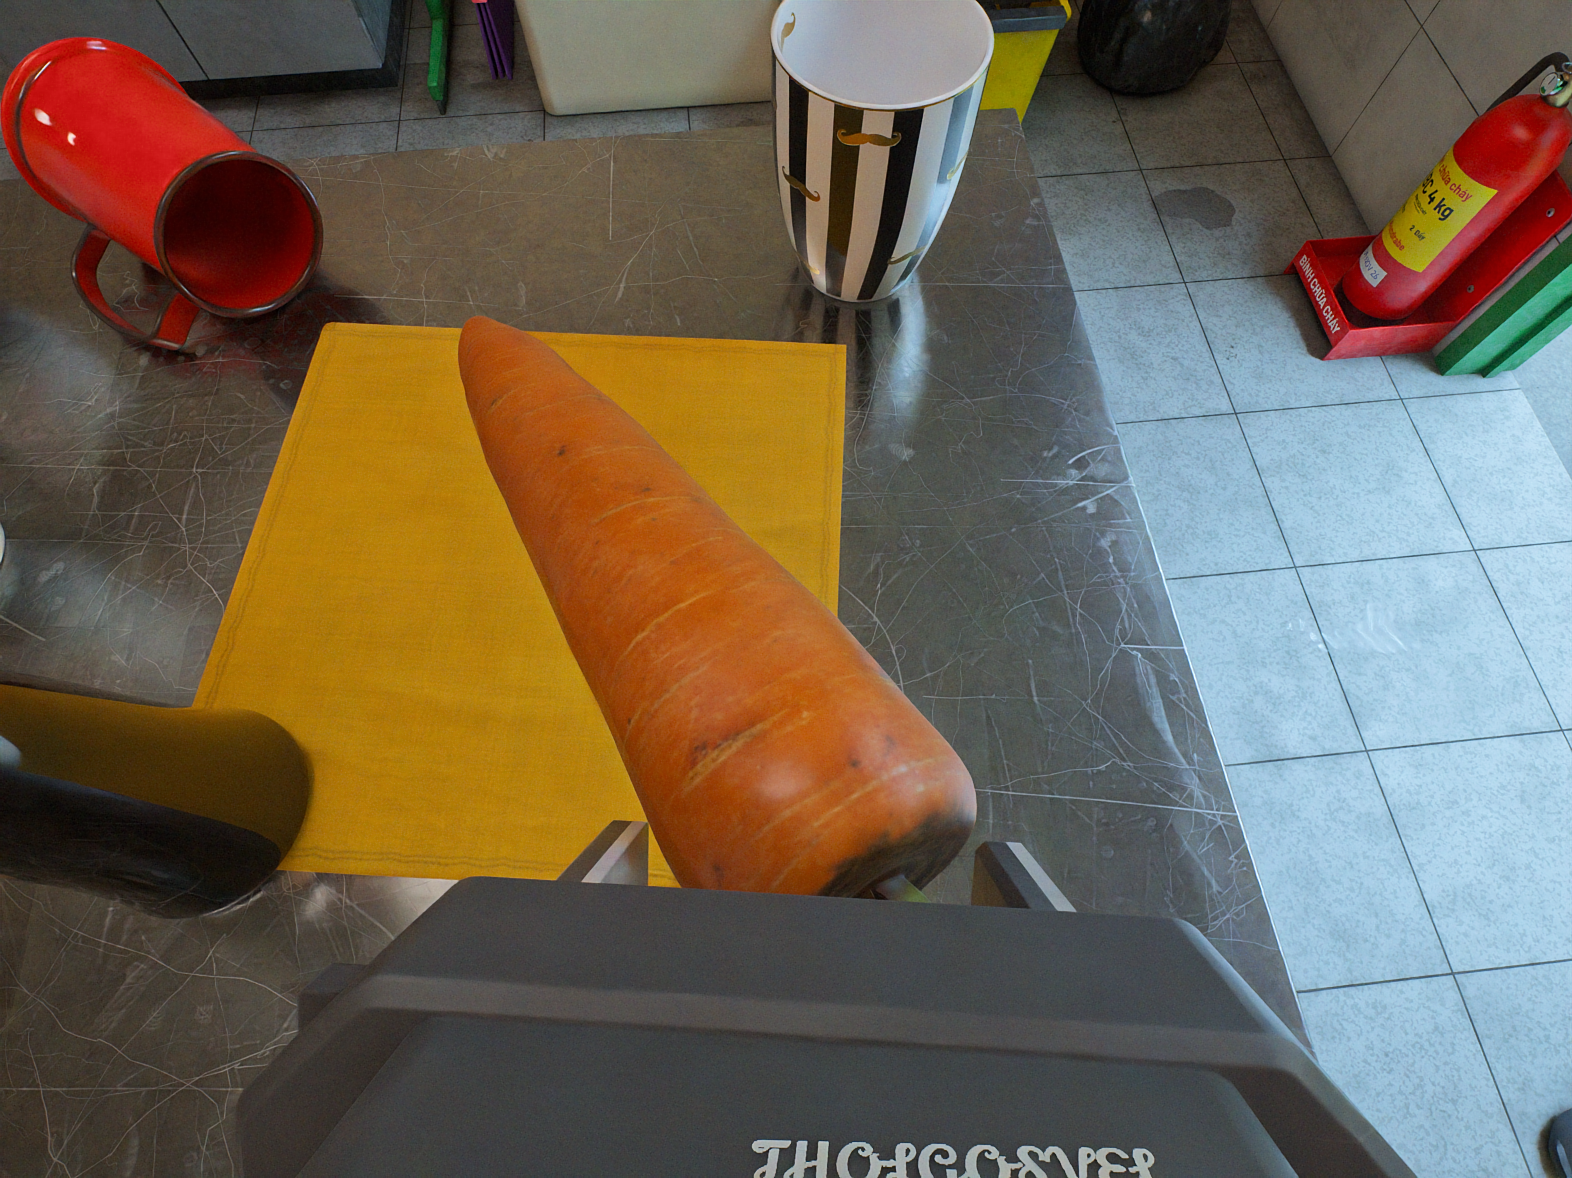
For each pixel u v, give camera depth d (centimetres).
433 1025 7.7
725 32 155.0
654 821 15.4
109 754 25.8
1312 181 160.5
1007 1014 7.8
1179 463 135.4
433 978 8.0
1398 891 109.6
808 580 38.3
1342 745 117.2
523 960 8.4
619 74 160.2
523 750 35.2
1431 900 109.2
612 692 16.5
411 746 35.2
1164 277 150.9
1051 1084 7.2
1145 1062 7.5
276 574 38.4
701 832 14.1
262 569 38.5
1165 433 137.6
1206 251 153.3
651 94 164.5
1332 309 140.0
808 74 39.3
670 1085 7.0
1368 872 110.5
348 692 36.2
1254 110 168.3
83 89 38.3
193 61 155.2
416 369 42.9
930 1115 6.8
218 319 44.3
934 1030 7.7
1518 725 118.5
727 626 15.7
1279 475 134.5
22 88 38.4
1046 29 137.1
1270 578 127.3
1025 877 13.9
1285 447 136.6
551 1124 6.5
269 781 32.3
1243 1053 7.5
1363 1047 102.5
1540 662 122.2
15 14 144.9
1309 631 123.9
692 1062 7.3
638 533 17.5
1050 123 166.6
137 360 43.2
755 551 17.7
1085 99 169.4
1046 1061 7.5
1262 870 110.6
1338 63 158.7
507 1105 6.7
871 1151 6.3
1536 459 135.9
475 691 36.2
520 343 24.5
